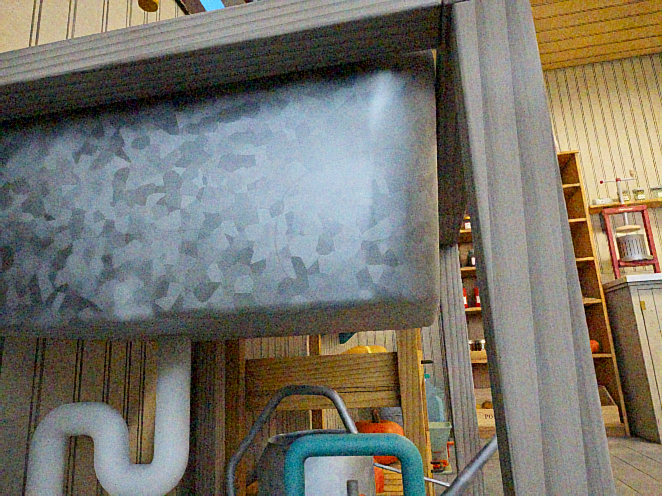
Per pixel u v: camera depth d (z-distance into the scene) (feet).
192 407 3.203
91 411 1.724
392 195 1.054
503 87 0.855
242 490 3.376
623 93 11.277
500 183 0.817
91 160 1.213
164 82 1.131
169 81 1.128
